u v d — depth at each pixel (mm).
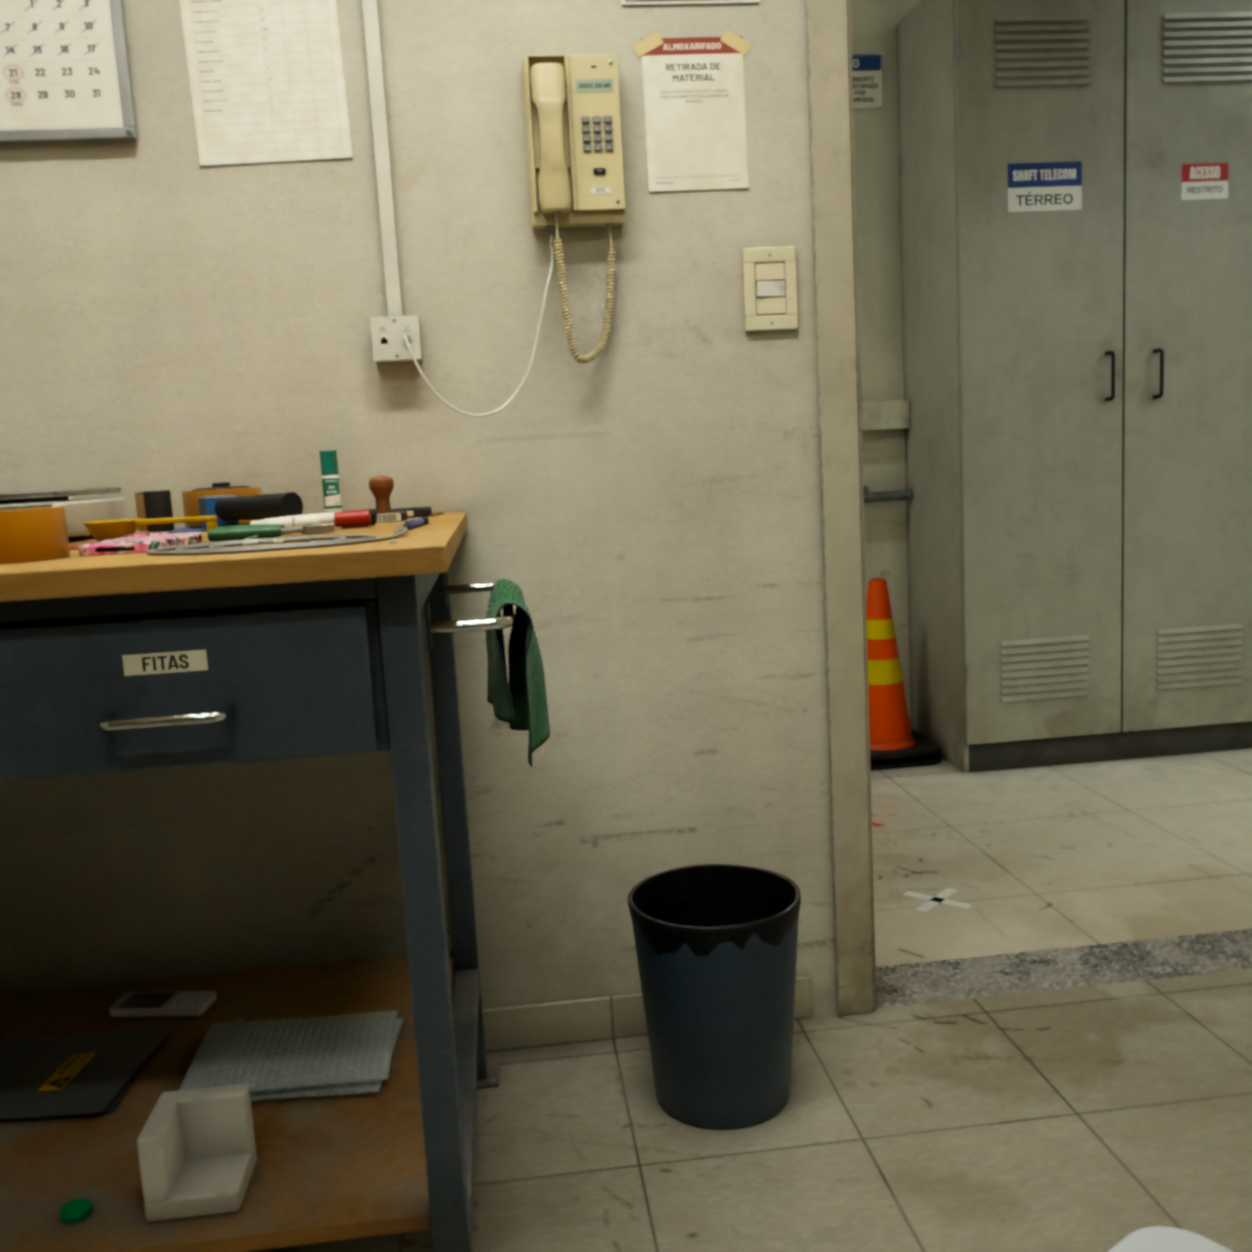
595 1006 1851
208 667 1012
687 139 1692
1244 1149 1487
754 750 1830
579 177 1643
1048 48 2969
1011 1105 1614
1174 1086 1638
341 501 1654
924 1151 1520
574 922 1836
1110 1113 1582
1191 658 3246
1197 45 3015
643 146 1687
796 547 1793
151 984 1693
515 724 1299
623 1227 1403
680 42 1672
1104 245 3060
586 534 1755
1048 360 3085
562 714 1788
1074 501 3146
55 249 1620
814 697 1829
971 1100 1632
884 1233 1366
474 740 1779
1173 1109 1583
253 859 1767
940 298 3171
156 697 1011
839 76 1691
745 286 1721
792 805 1849
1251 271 3113
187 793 1742
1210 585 3222
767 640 1808
